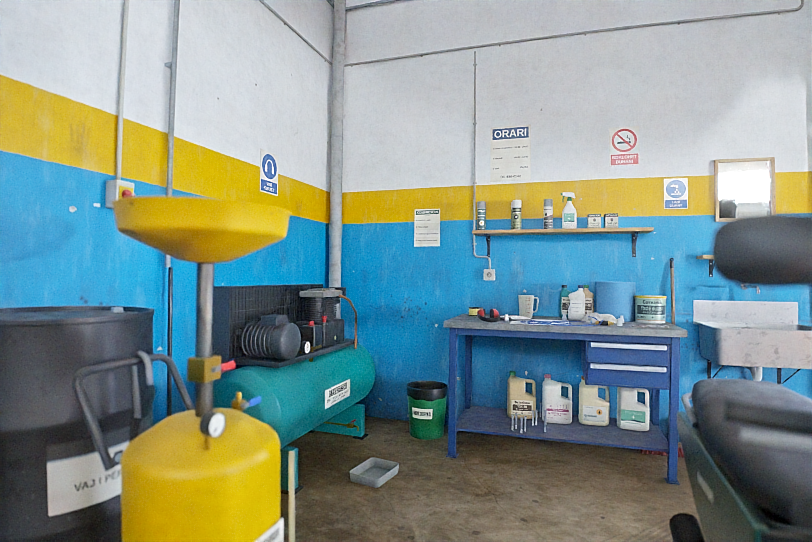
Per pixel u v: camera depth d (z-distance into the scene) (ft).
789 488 2.889
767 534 2.882
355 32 12.817
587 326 8.864
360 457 9.631
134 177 6.865
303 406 8.179
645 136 10.448
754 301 9.683
